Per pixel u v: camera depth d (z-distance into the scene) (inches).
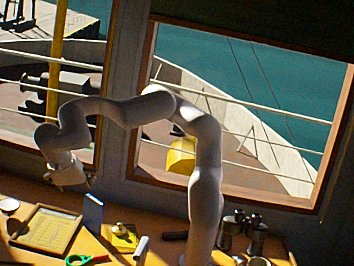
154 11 54.18
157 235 56.28
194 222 45.19
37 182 61.42
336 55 54.63
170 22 54.14
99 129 56.79
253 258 50.66
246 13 53.99
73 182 43.65
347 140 58.89
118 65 57.10
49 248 46.99
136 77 57.07
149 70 58.74
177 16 54.27
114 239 52.50
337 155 59.11
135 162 61.50
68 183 43.62
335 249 63.06
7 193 55.96
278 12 53.86
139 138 61.28
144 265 48.74
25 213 52.69
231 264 53.24
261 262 50.93
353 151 59.27
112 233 53.77
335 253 63.14
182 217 62.41
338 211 61.65
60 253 46.31
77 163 42.30
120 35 56.13
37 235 48.72
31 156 60.42
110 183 61.39
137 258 44.95
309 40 54.60
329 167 59.67
